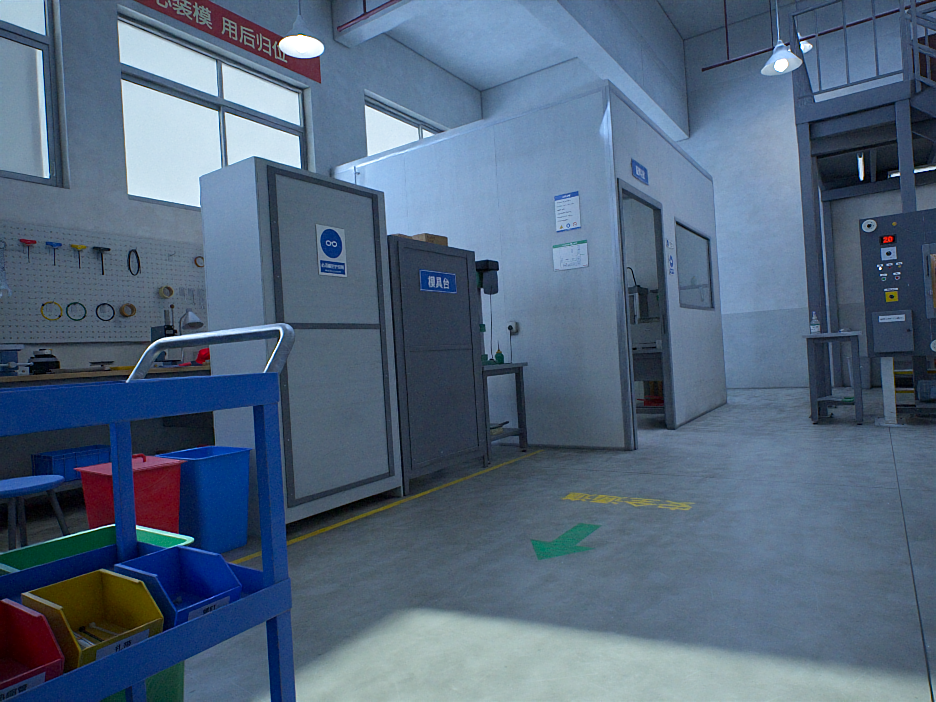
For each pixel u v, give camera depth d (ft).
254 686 5.022
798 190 29.179
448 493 11.612
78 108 14.105
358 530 9.459
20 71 13.539
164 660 2.338
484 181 17.146
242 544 8.983
